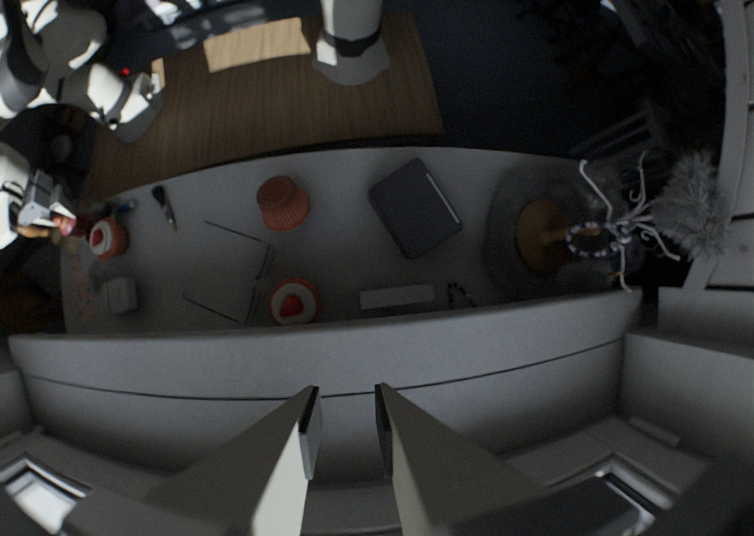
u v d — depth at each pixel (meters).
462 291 0.446
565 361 0.291
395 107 0.565
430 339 0.273
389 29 0.556
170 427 0.248
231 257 0.412
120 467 0.207
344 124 0.556
